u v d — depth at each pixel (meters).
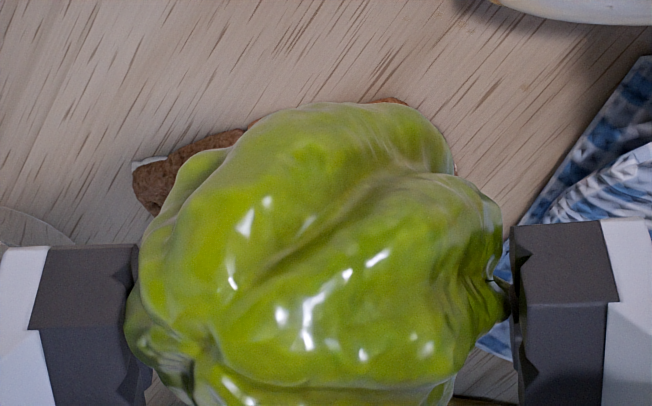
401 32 0.297
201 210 0.135
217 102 0.320
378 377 0.134
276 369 0.132
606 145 0.315
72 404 0.153
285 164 0.137
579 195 0.314
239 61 0.308
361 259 0.133
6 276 0.155
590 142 0.317
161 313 0.137
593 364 0.149
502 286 0.172
